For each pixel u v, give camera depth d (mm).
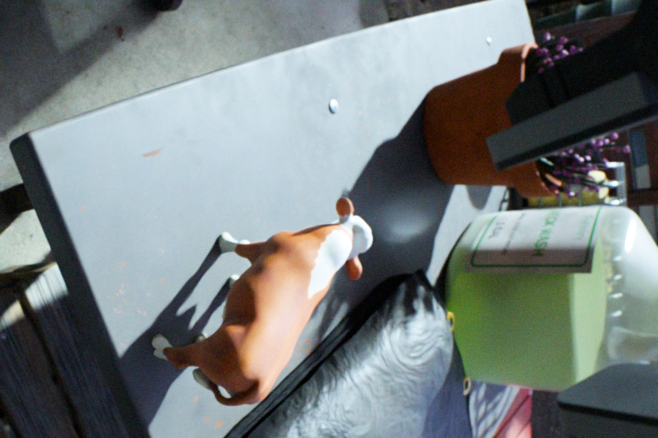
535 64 407
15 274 784
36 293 575
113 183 279
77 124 266
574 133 72
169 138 299
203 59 1086
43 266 744
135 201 287
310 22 1291
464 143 440
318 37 1311
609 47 63
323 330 386
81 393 611
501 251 461
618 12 1274
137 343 291
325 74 381
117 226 281
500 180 443
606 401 82
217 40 1107
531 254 436
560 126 74
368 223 417
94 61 939
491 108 410
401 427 368
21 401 569
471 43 550
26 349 570
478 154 435
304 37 1277
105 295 279
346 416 340
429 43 484
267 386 245
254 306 256
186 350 274
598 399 84
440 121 455
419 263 470
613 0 1312
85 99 931
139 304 291
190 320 312
